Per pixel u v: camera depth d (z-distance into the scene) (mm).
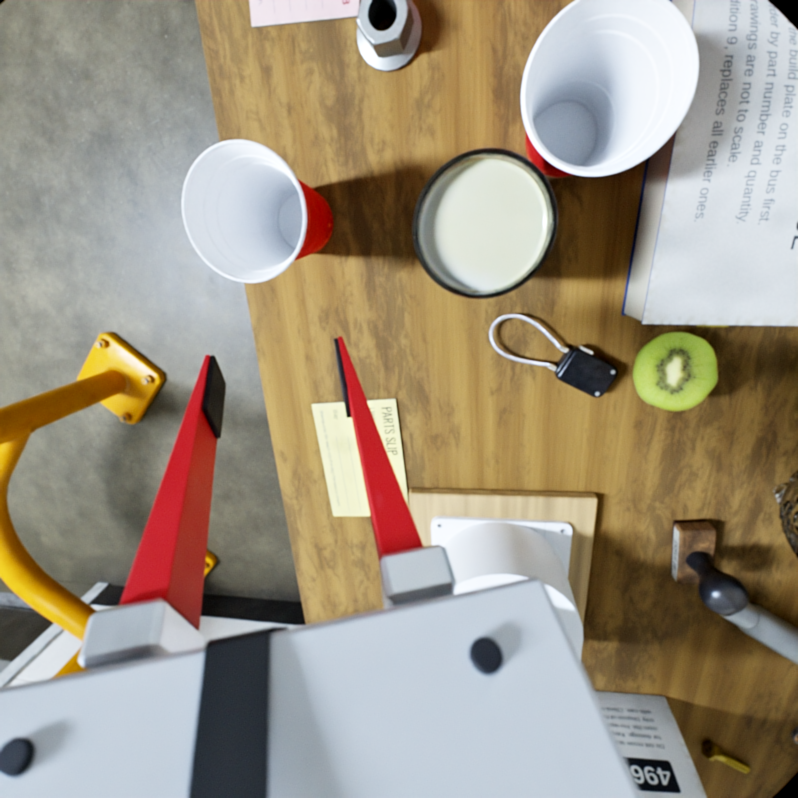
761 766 472
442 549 106
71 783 66
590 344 347
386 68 301
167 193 1120
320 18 299
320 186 341
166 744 70
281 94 323
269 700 74
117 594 1648
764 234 266
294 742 69
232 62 321
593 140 297
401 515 117
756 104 244
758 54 235
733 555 388
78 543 1650
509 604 84
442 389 382
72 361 1359
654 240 282
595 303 335
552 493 392
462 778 66
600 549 410
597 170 217
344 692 74
